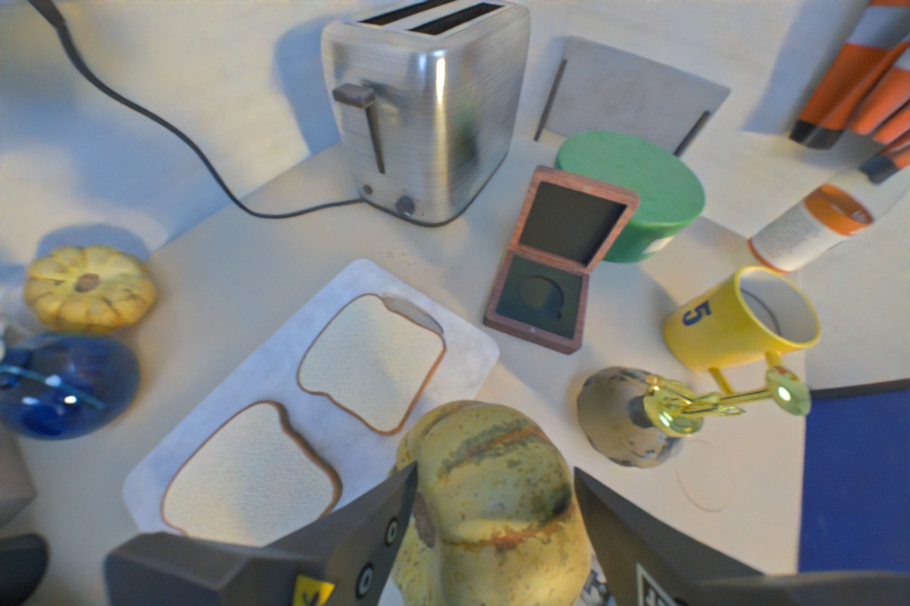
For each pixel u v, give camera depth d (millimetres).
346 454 202
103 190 247
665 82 577
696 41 530
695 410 149
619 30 598
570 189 241
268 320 270
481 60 219
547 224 275
